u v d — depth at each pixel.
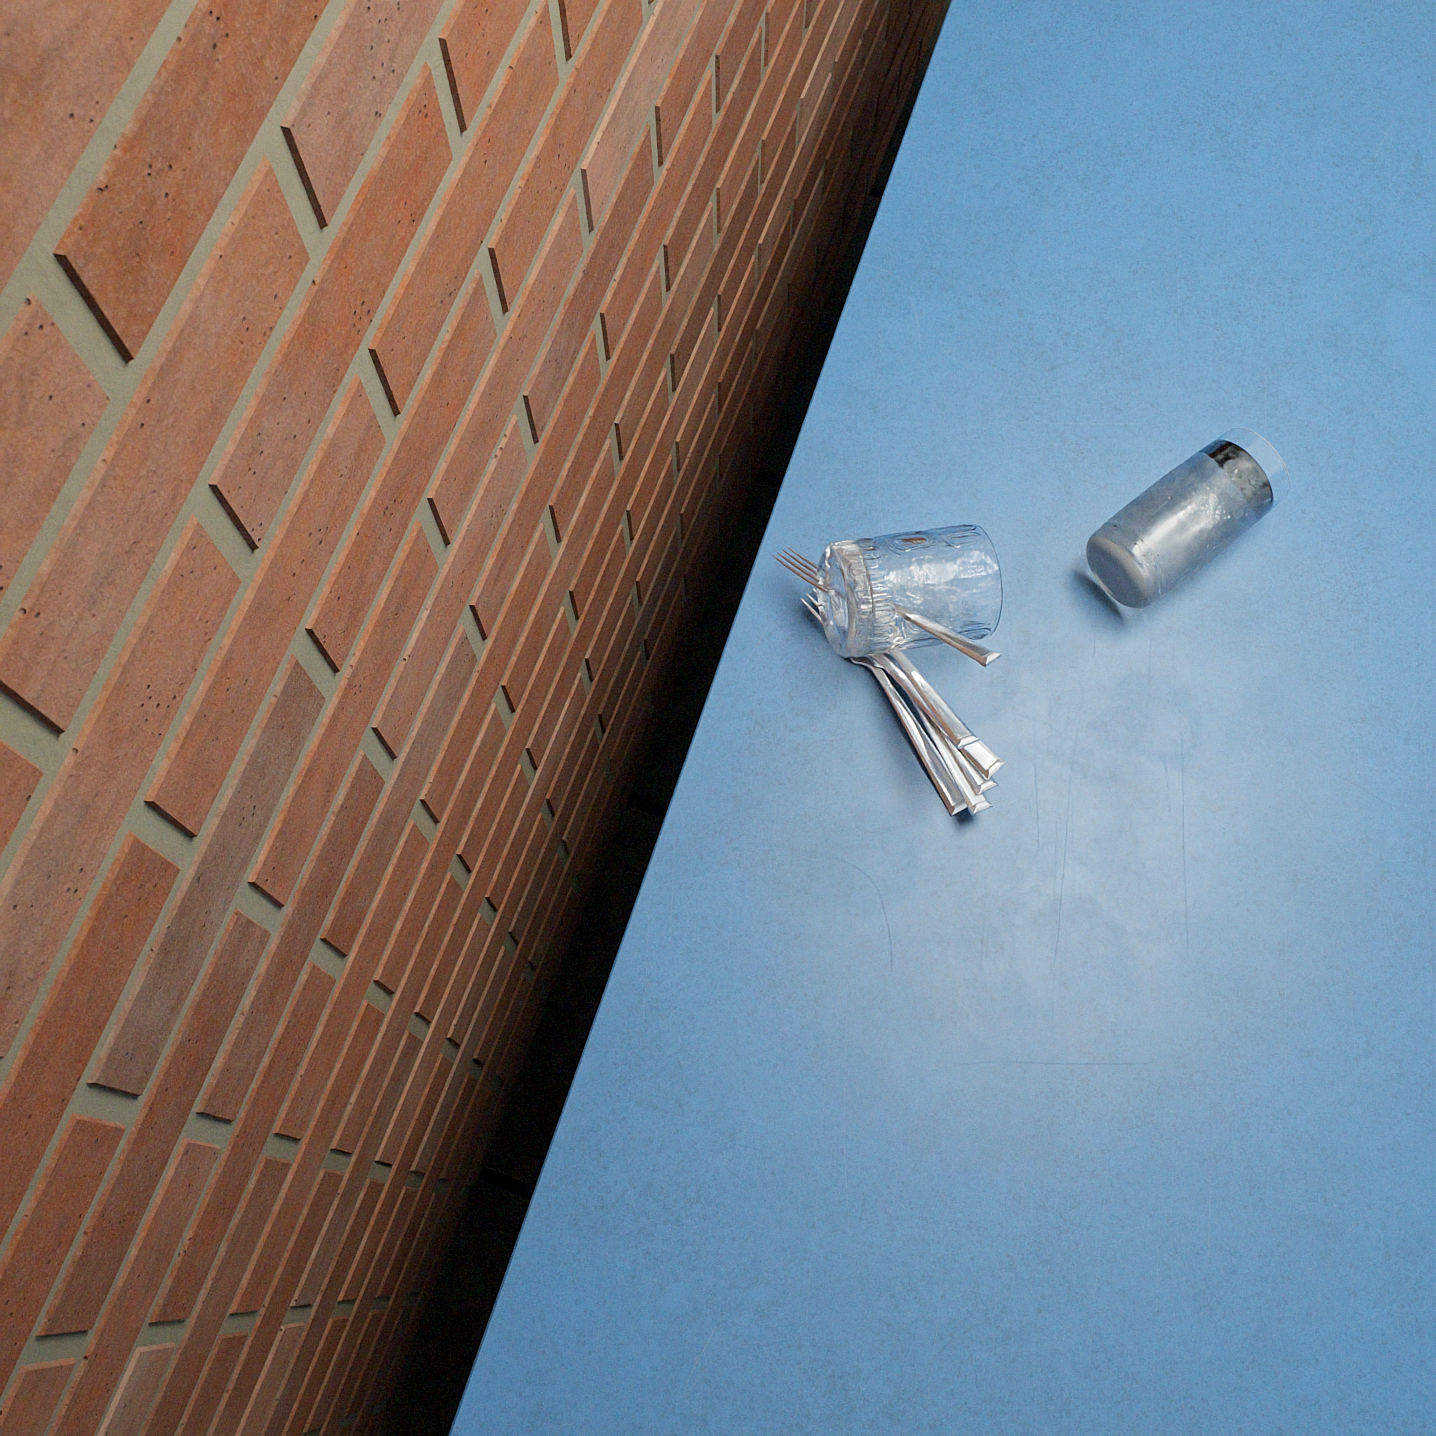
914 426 1.176
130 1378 0.869
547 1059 1.800
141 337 0.532
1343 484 1.160
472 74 0.726
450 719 1.043
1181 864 1.072
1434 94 1.268
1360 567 1.139
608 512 1.284
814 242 1.839
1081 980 1.047
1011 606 1.131
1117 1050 1.033
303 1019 0.954
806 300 1.942
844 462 1.167
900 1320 0.982
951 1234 0.998
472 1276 1.728
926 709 1.080
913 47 2.093
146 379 0.548
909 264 1.220
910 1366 0.974
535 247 0.892
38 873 0.586
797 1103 1.023
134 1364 0.868
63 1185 0.700
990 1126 1.018
